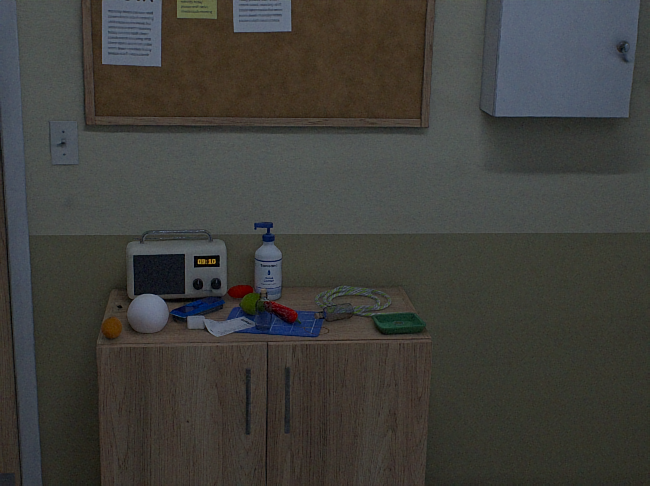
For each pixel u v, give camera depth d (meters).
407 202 2.819
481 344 2.960
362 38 2.669
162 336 2.457
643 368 3.039
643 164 2.864
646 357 3.030
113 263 2.775
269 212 2.784
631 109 2.816
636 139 2.841
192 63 2.639
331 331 2.518
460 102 2.758
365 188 2.795
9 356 2.817
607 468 3.120
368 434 2.524
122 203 2.733
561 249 2.907
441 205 2.832
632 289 2.965
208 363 2.427
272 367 2.447
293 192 2.776
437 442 3.032
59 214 2.722
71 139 2.667
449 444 3.038
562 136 2.816
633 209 2.897
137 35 2.604
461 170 2.811
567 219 2.884
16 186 2.676
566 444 3.081
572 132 2.816
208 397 2.450
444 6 2.683
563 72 2.613
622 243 2.922
